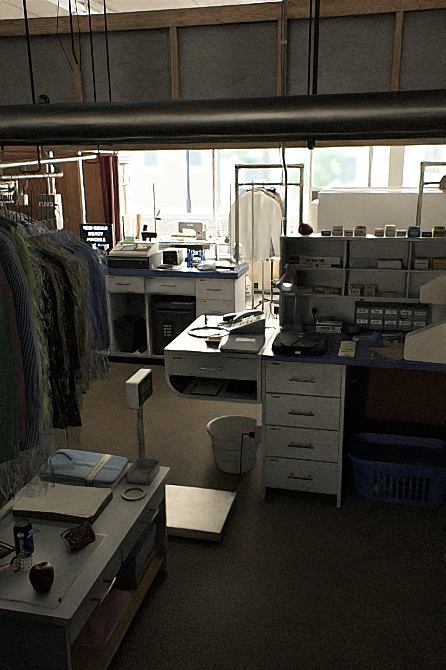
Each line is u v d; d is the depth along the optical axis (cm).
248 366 332.6
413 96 42.8
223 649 246.2
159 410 480.7
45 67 378.4
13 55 381.1
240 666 238.0
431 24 325.5
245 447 375.0
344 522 330.1
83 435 438.6
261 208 692.2
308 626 257.6
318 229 571.1
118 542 226.6
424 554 303.3
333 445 335.3
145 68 364.7
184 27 353.9
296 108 44.4
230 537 318.1
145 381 318.7
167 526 314.6
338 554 303.7
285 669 236.5
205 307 553.8
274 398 336.0
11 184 447.0
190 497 340.7
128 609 254.9
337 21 335.1
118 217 697.9
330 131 45.0
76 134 49.1
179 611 266.9
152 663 240.0
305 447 334.6
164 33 357.2
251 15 340.6
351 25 334.0
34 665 199.2
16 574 210.2
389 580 285.0
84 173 709.3
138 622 261.0
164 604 271.2
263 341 347.8
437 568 293.1
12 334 164.2
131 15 355.2
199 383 359.3
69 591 201.5
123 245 578.2
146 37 360.1
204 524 315.4
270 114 44.9
